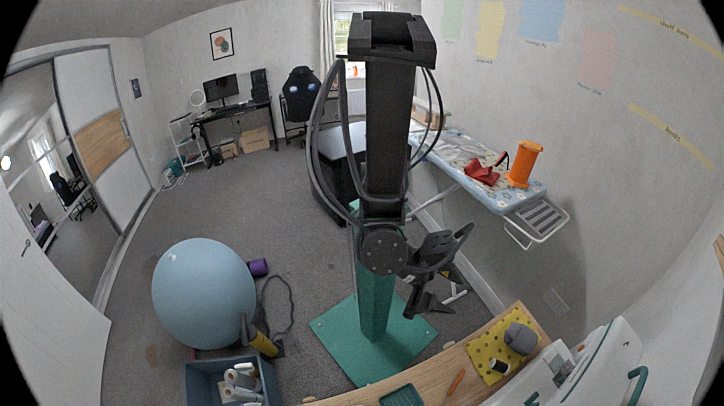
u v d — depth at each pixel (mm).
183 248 762
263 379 667
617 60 267
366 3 2435
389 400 308
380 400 307
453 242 284
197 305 652
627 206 371
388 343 1022
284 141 3235
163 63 1810
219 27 1950
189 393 525
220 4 1687
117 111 1258
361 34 169
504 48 678
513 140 814
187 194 2131
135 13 718
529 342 322
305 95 2515
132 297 982
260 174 2434
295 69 2230
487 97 877
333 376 880
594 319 485
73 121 573
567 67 459
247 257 1471
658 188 246
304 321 1123
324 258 1501
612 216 434
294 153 2860
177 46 1788
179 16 1444
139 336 770
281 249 1552
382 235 276
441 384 328
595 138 451
